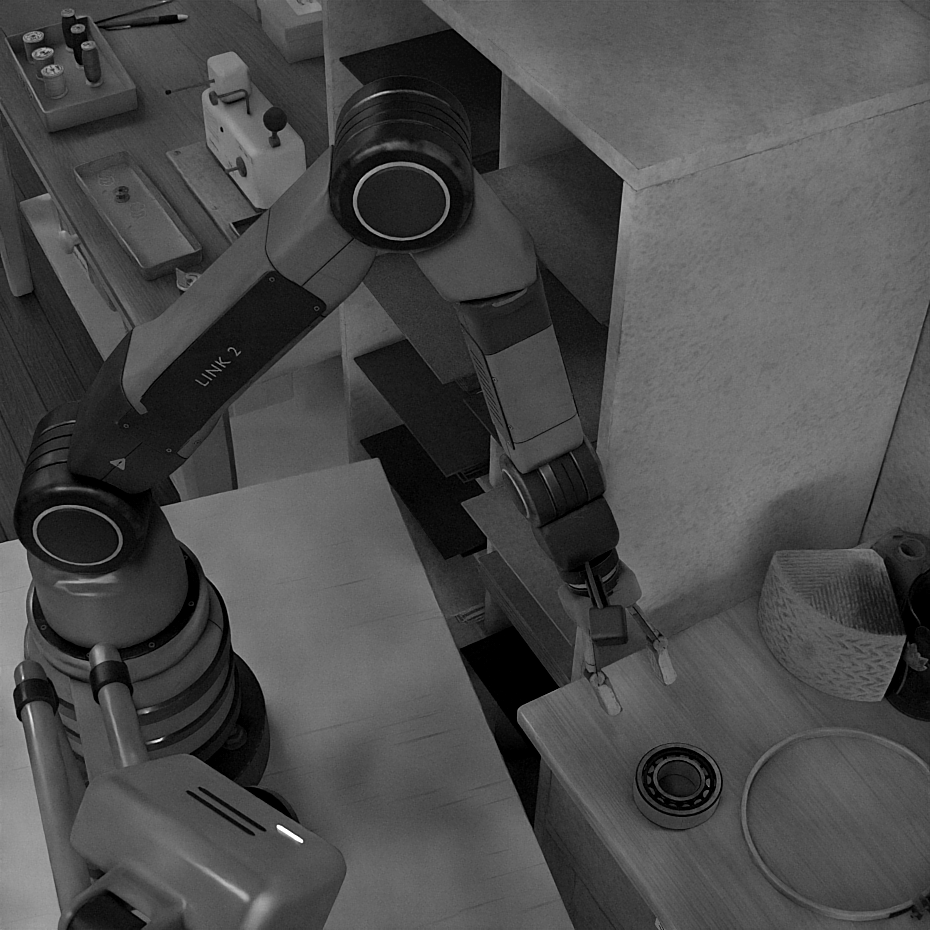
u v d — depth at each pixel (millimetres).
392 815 1239
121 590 1045
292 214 855
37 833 1218
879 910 1105
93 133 1920
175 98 1980
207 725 1175
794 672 1273
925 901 1111
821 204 1083
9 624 1379
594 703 1259
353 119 828
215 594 1180
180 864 517
